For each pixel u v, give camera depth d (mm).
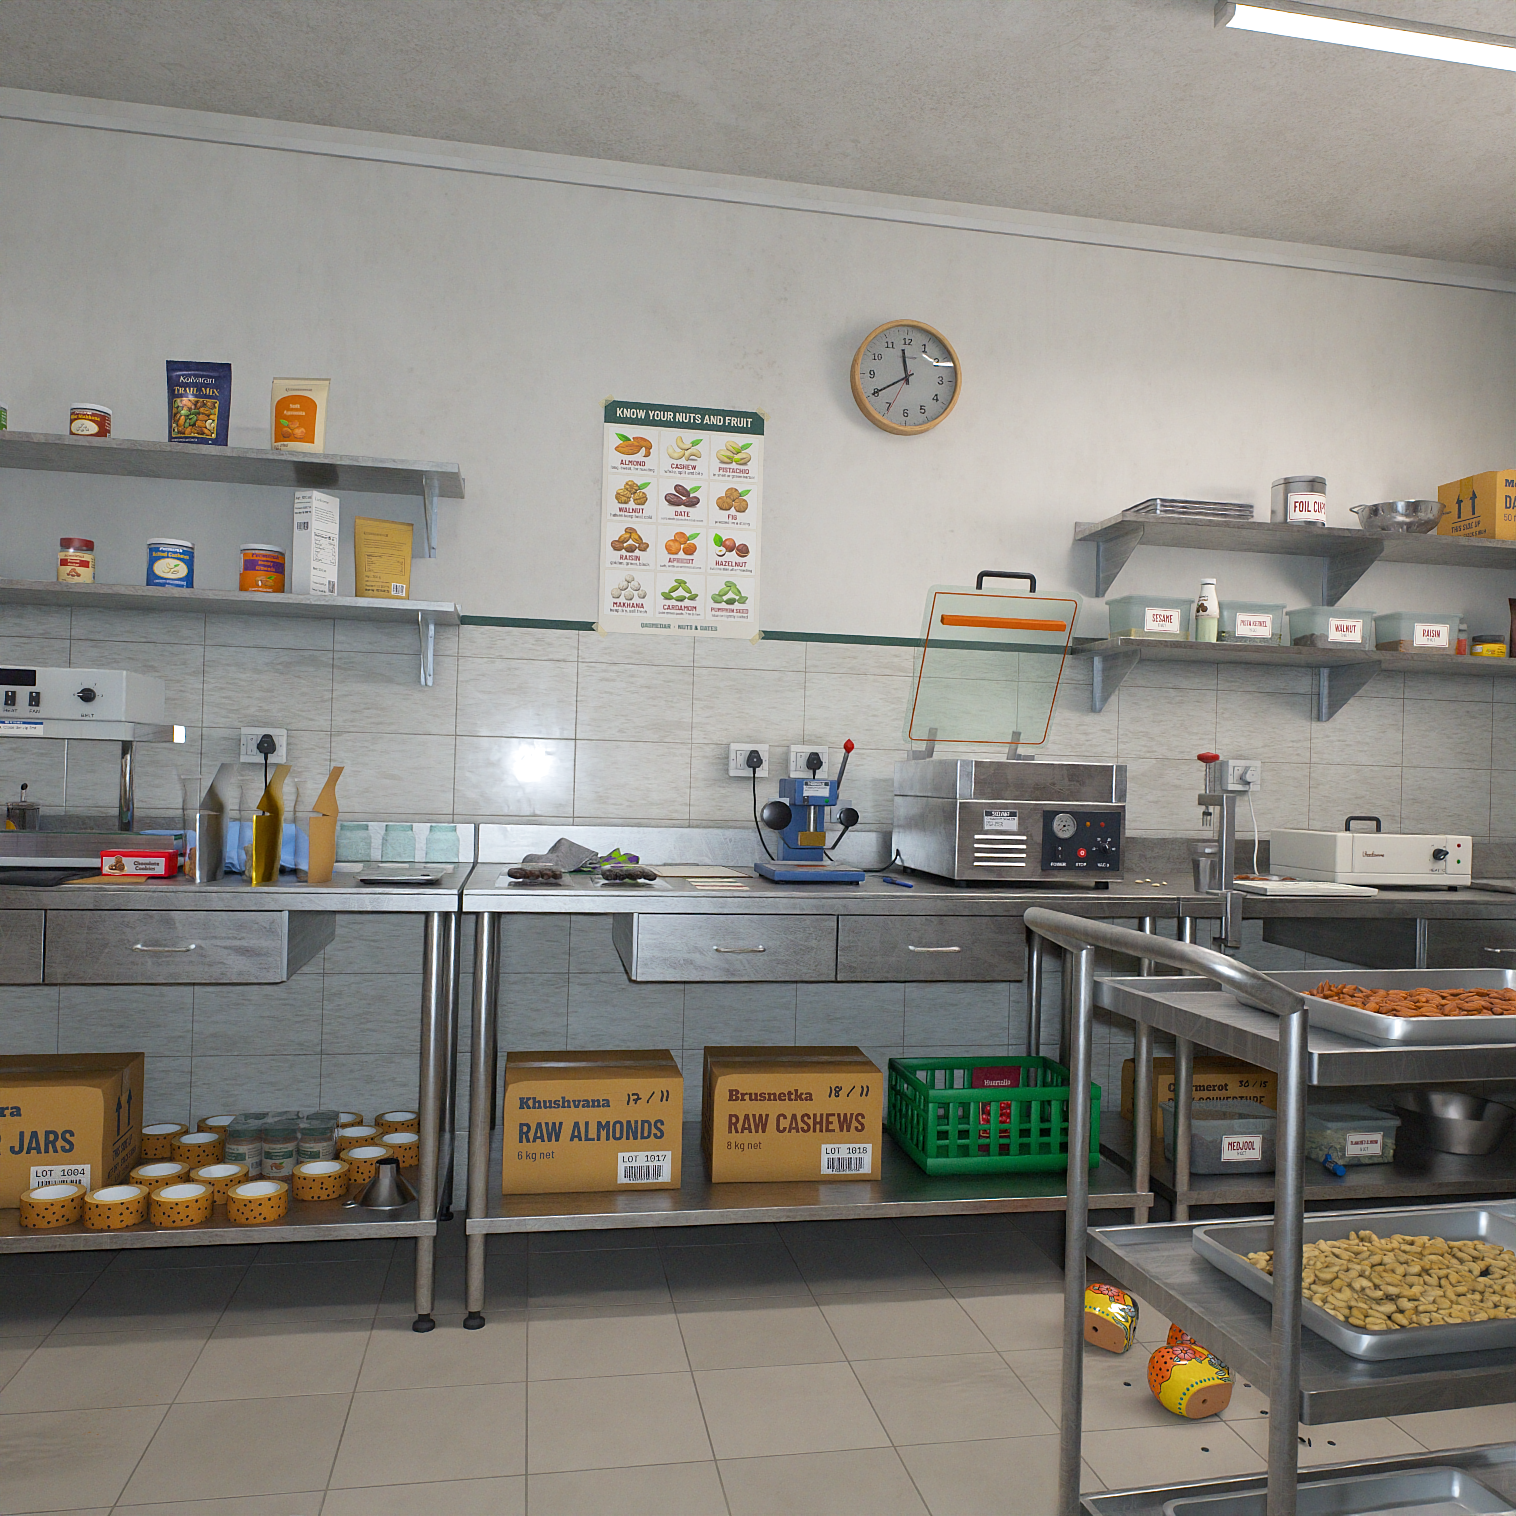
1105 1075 3431
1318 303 3557
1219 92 2790
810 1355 2379
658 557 3197
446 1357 2330
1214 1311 1336
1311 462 3552
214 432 2843
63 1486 1883
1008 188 3268
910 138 3028
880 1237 3004
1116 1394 2260
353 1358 2316
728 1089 2713
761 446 3248
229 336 3004
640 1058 2835
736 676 3237
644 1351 2377
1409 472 3612
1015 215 3383
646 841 3175
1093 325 3426
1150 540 3384
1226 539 3341
